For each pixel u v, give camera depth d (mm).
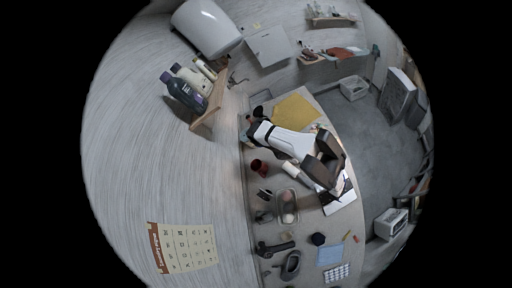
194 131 510
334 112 1485
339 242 306
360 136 1129
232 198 585
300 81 1533
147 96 270
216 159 597
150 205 194
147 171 232
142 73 224
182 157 399
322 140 182
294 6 468
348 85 1477
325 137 181
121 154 144
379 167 811
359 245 216
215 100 435
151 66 269
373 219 582
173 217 251
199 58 713
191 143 470
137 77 201
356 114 1255
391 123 749
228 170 658
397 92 396
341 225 354
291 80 1515
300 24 708
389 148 759
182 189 342
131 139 193
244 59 1160
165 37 312
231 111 975
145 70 238
